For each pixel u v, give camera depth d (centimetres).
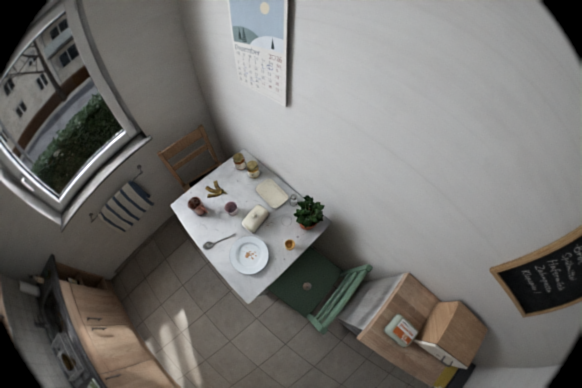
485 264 40.1
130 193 108.4
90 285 109.6
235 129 117.2
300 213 86.9
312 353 126.4
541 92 8.9
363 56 34.3
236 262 90.8
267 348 127.4
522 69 10.2
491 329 46.6
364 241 93.5
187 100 110.7
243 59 60.4
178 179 136.1
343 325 138.7
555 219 14.4
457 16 13.6
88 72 47.7
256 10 38.6
